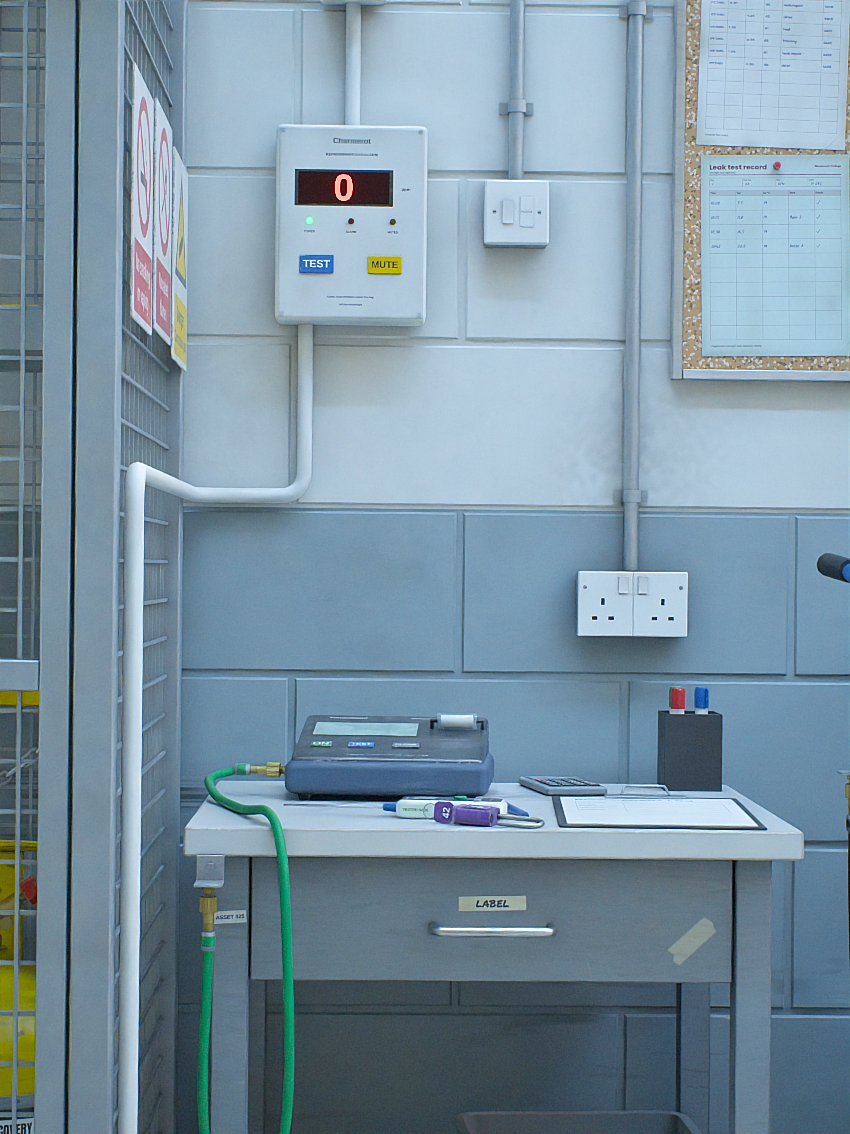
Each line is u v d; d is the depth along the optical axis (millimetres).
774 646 3165
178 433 3076
